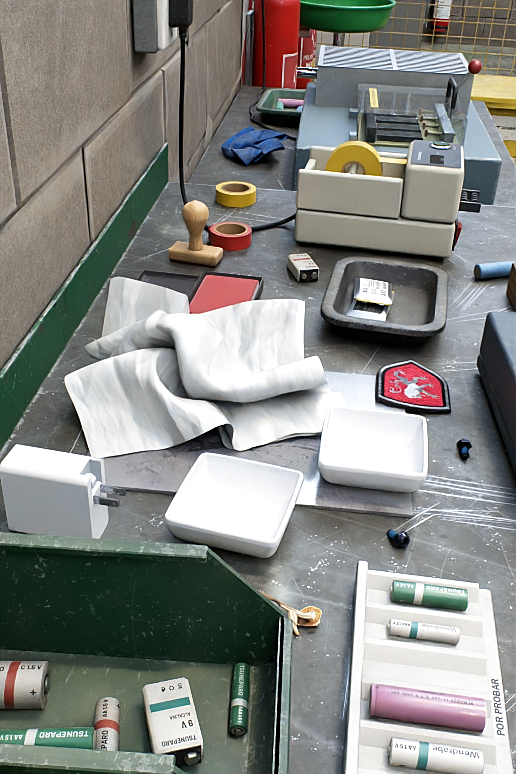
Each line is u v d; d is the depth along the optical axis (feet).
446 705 1.541
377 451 2.286
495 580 1.934
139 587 1.569
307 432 2.358
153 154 3.955
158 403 2.247
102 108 3.042
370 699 1.556
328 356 2.780
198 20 4.780
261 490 2.111
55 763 1.148
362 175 3.353
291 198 4.064
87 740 1.414
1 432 2.261
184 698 1.534
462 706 1.540
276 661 1.624
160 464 2.234
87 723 1.545
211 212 3.862
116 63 3.174
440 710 1.538
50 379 2.592
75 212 2.867
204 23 5.118
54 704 1.577
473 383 2.670
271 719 1.547
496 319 2.564
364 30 7.450
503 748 1.534
